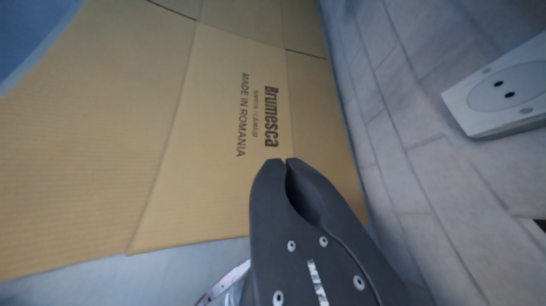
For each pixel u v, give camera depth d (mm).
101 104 315
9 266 227
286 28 595
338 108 500
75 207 253
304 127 430
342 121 481
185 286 252
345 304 52
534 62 213
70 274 238
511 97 220
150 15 431
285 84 478
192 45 434
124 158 288
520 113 215
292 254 62
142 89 347
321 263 61
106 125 303
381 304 54
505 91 224
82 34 361
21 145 270
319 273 58
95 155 281
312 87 507
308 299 52
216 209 290
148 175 286
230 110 385
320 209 90
